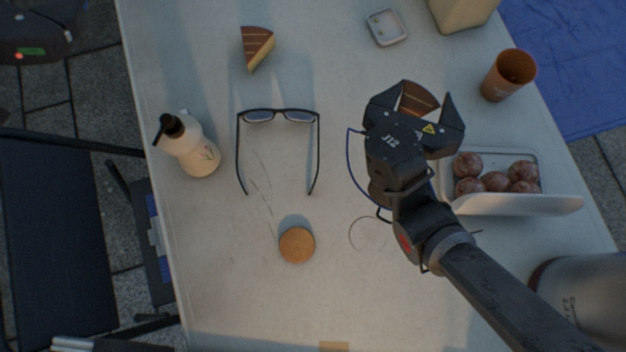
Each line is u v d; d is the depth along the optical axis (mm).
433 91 714
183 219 646
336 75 720
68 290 651
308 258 624
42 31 307
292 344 597
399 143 394
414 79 720
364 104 706
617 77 1563
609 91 1545
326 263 630
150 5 756
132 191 951
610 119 1512
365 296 617
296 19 752
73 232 698
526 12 1639
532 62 641
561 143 691
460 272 336
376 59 730
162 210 650
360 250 636
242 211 651
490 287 313
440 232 369
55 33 313
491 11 710
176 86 710
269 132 689
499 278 317
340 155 679
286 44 736
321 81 717
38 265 626
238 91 709
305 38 741
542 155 684
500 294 304
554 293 547
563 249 641
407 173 376
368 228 646
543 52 1588
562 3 1655
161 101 702
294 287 620
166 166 670
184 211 650
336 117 698
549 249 640
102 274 715
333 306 613
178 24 746
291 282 622
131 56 726
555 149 687
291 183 665
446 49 738
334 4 762
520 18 1630
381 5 763
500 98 687
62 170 726
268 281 622
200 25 745
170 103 701
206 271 624
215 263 628
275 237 640
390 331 604
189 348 594
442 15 719
